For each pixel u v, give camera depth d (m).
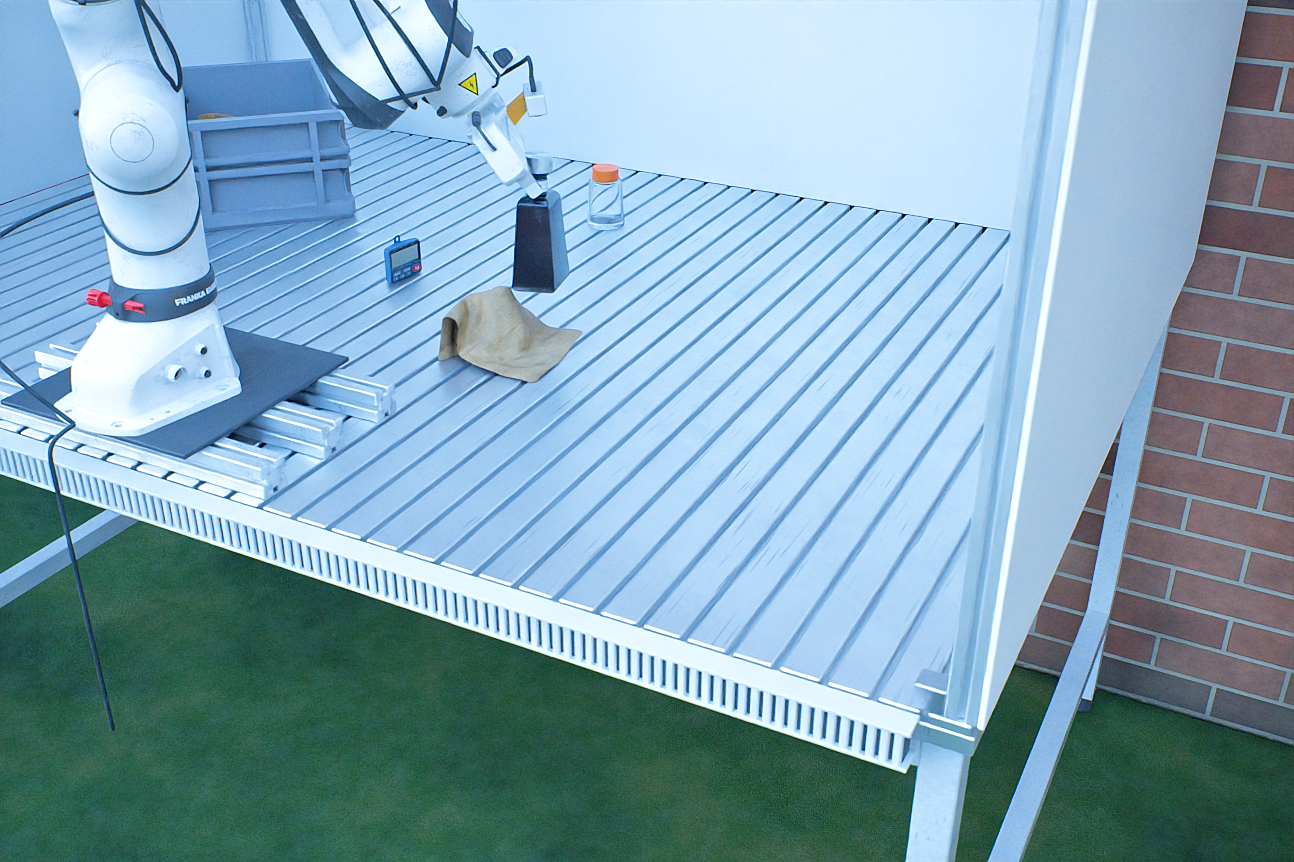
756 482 1.577
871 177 2.395
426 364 1.854
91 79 1.517
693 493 1.555
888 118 2.336
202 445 1.554
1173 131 1.502
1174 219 1.743
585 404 1.748
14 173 2.430
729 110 2.465
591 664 1.347
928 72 2.271
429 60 1.603
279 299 2.046
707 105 2.481
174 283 1.596
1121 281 1.378
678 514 1.515
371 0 1.662
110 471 1.599
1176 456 2.388
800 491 1.567
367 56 1.598
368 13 1.681
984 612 1.148
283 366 1.735
